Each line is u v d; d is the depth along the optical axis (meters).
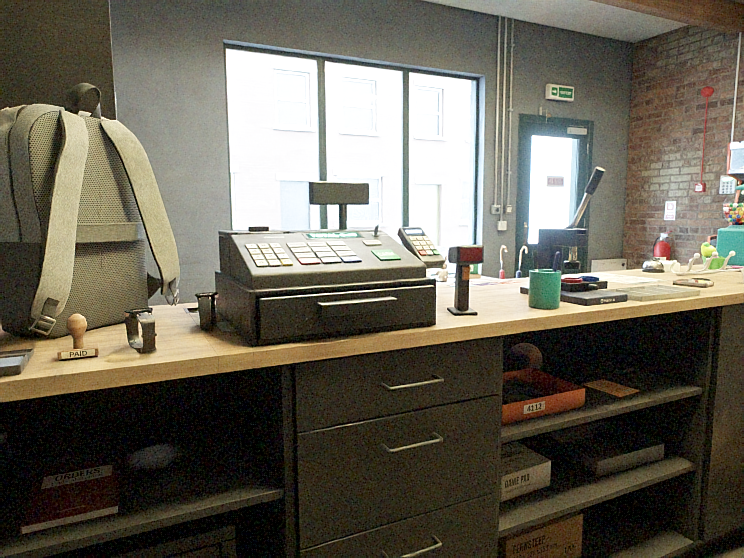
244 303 1.008
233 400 1.498
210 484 1.061
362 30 4.309
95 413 1.343
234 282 1.094
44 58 1.334
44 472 1.078
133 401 1.380
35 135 0.985
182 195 3.840
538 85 5.176
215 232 3.972
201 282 3.968
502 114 5.024
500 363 1.240
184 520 0.961
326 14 4.162
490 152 5.011
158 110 3.707
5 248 1.031
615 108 5.675
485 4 4.611
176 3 3.682
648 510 1.823
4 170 1.012
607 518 1.812
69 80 1.363
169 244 1.232
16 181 1.006
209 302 1.101
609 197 5.786
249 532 1.401
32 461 1.164
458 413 1.178
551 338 2.021
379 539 1.122
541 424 1.352
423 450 1.147
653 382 1.681
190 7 3.724
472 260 1.211
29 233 1.025
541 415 1.406
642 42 5.596
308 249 1.130
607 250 5.865
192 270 3.930
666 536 1.709
